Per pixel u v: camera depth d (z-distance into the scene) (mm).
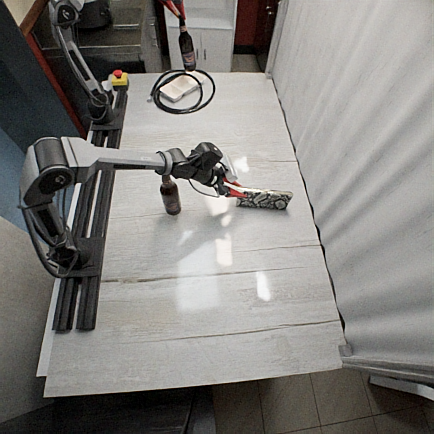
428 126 430
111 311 725
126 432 497
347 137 675
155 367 664
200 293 765
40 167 410
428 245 444
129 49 1204
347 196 700
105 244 821
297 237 872
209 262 813
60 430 546
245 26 2515
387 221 543
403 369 471
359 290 654
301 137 1002
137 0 1427
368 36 557
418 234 465
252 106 1182
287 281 797
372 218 598
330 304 769
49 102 1319
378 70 539
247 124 1122
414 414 1270
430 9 401
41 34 1142
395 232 521
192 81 1249
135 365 663
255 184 968
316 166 881
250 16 2434
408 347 493
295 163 1029
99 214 835
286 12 1043
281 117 1157
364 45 573
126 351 678
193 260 813
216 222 882
